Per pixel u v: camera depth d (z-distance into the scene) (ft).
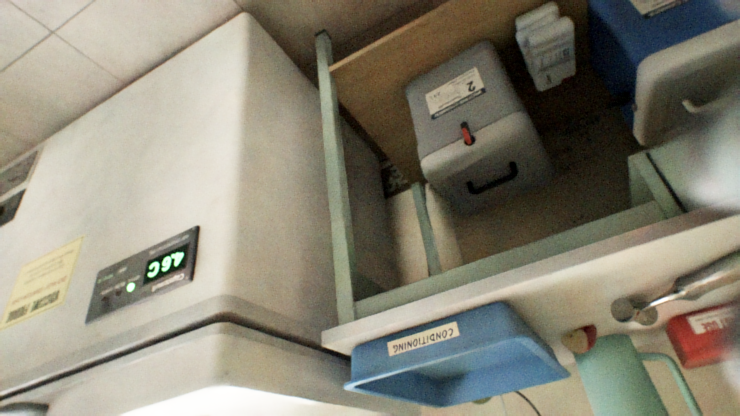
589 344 2.424
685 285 1.948
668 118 2.852
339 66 3.284
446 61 3.367
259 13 3.436
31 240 3.153
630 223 1.798
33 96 3.767
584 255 1.742
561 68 3.176
